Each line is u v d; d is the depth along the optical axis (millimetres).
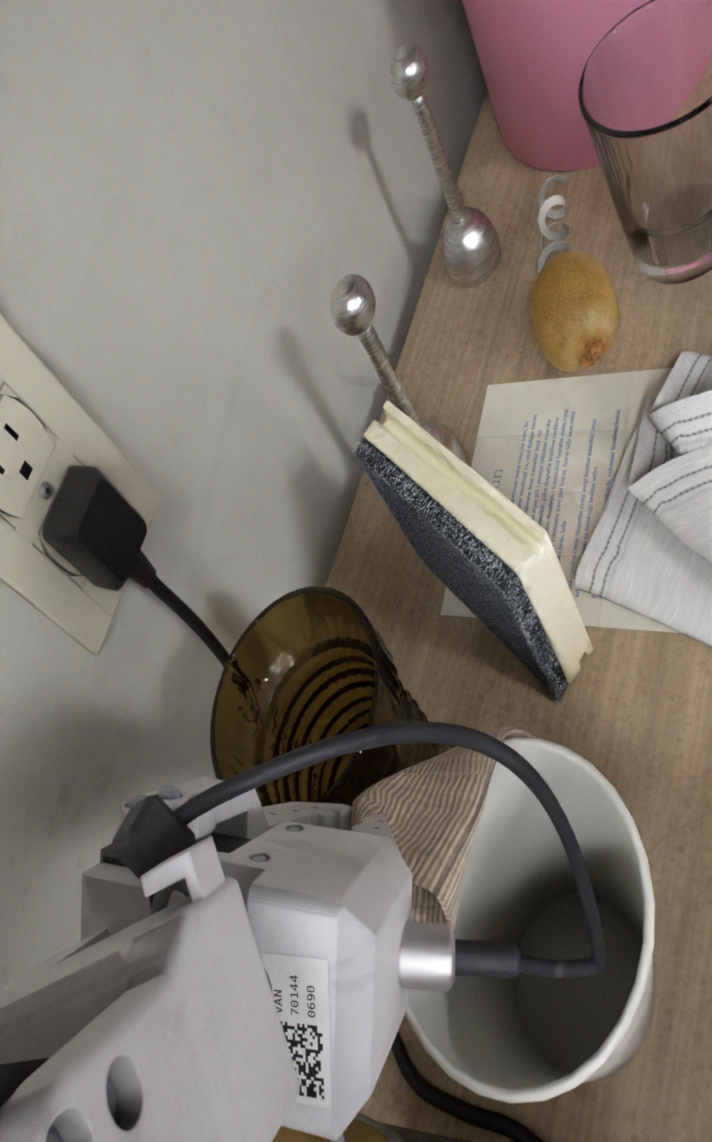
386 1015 153
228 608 436
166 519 392
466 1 486
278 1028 123
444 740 135
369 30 502
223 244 409
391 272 548
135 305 365
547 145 510
